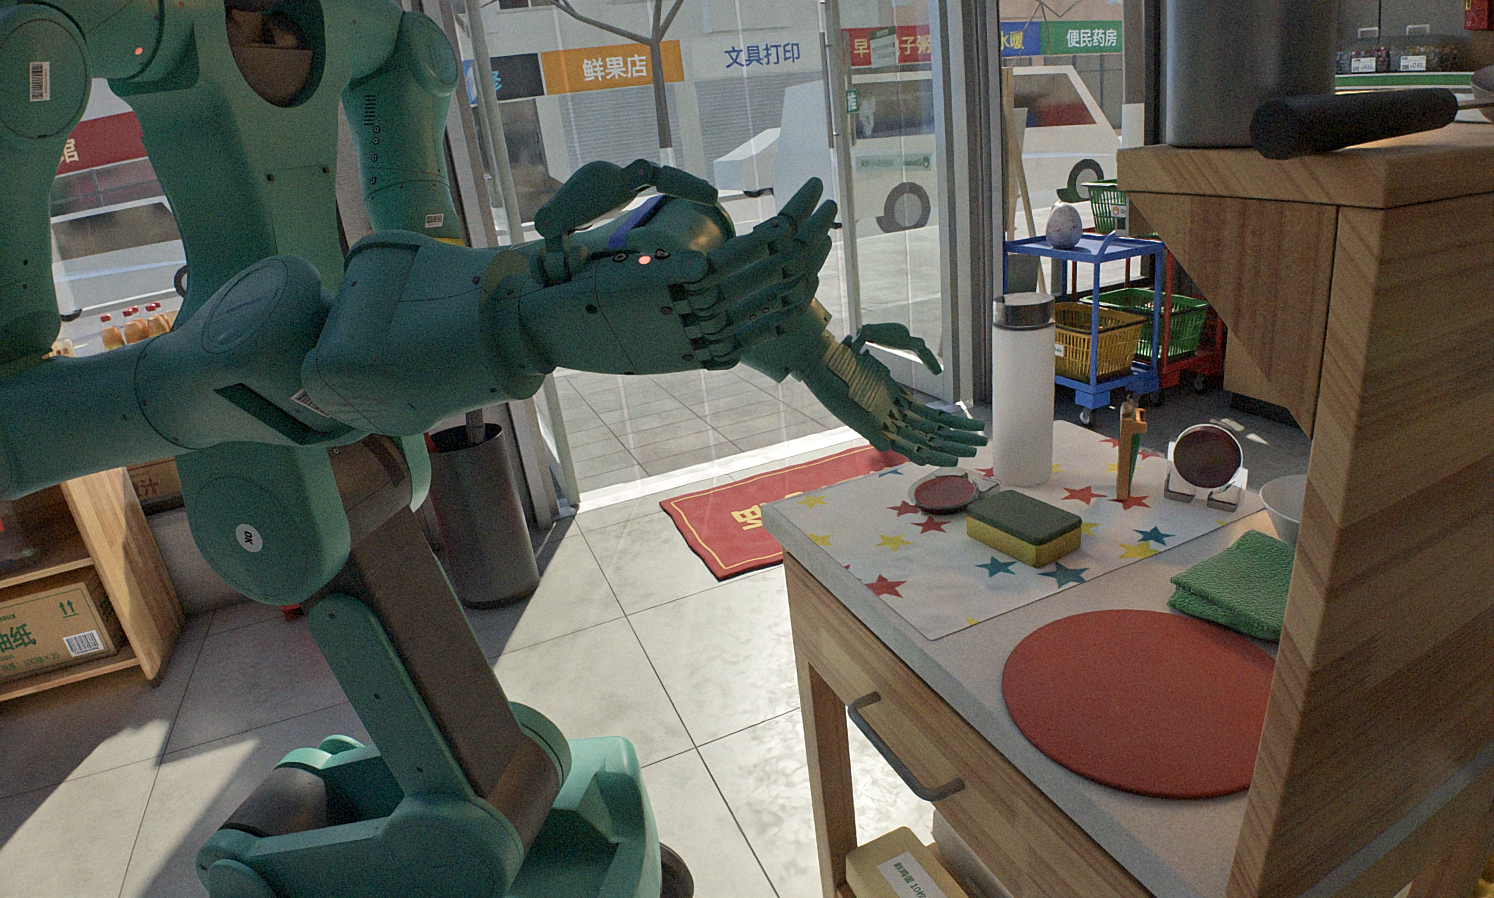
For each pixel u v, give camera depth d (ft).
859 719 2.370
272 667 7.125
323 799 3.474
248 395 1.493
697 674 6.440
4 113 1.384
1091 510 2.743
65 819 5.355
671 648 6.811
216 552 2.425
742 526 8.743
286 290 1.383
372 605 2.583
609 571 8.176
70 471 1.686
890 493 3.042
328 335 1.341
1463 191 0.885
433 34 2.780
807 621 2.905
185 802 5.510
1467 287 0.948
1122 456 2.718
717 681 6.329
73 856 5.002
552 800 3.198
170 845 5.108
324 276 2.395
